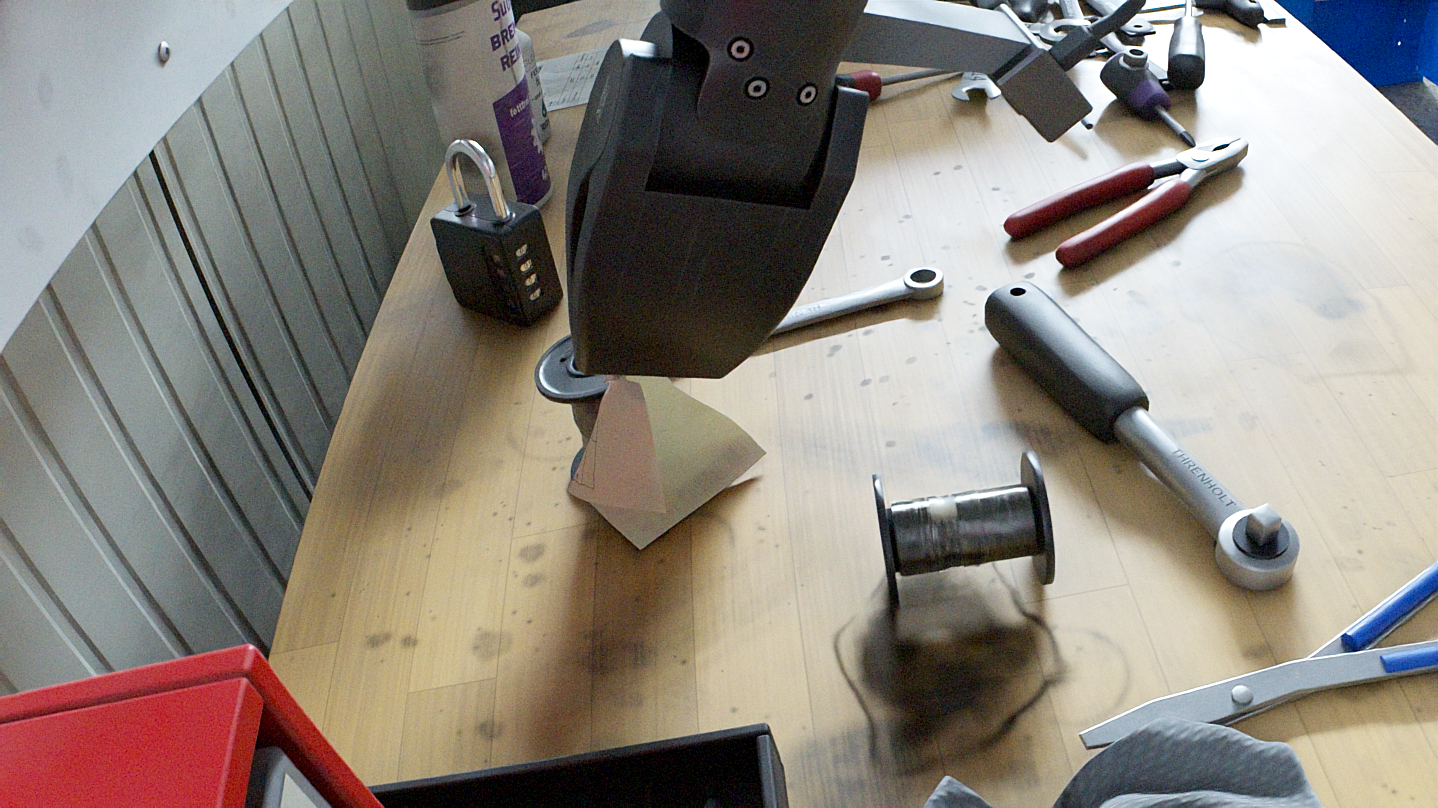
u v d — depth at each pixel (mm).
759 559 430
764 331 378
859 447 474
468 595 411
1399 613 411
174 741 104
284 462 648
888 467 466
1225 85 744
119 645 416
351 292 790
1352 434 489
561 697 381
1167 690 393
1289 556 418
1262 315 548
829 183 339
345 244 778
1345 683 390
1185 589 425
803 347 522
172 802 98
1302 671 392
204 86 311
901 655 400
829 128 333
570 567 424
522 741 366
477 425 483
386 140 873
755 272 354
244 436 589
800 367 511
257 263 616
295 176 675
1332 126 706
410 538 432
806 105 317
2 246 191
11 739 99
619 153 293
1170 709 380
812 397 497
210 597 523
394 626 398
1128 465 471
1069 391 475
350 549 426
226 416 564
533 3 1293
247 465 590
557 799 341
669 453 450
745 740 343
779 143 322
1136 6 389
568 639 399
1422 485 468
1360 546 443
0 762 97
